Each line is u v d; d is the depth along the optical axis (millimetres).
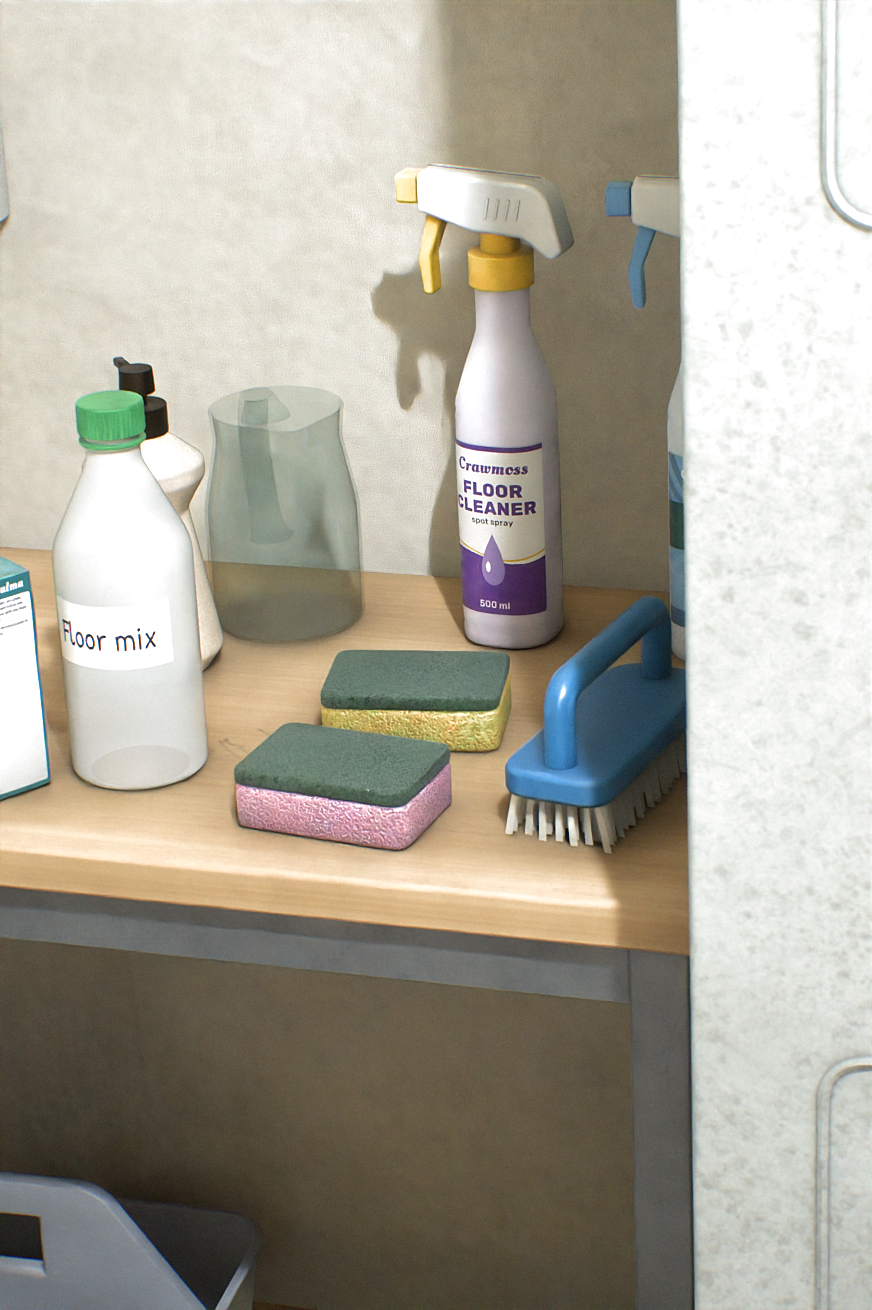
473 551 1745
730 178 1177
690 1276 1548
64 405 1922
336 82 1791
